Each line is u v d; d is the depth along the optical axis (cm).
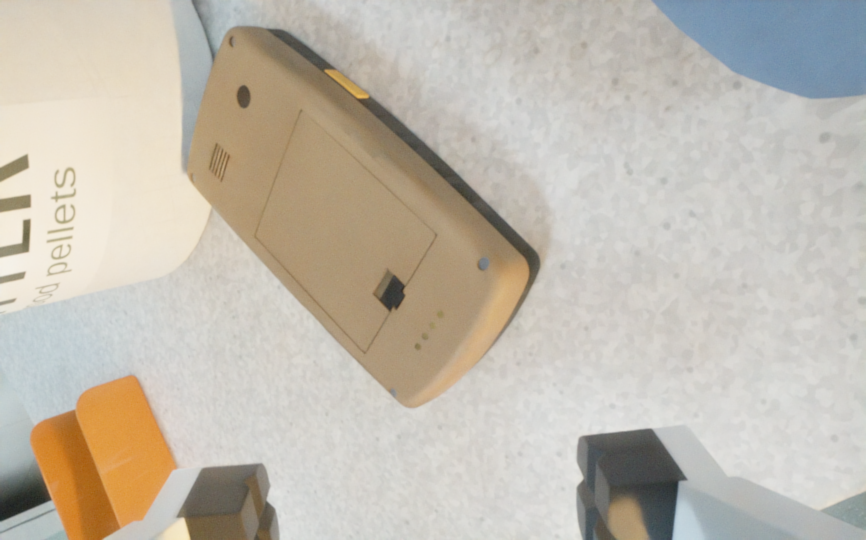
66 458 49.2
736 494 7.6
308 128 22.9
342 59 24.2
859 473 16.9
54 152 24.3
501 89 20.6
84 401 40.8
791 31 8.4
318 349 30.5
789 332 17.2
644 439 9.1
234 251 32.2
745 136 16.1
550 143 20.1
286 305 30.9
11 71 22.3
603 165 19.3
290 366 32.3
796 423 17.9
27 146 23.5
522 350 23.3
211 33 28.2
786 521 6.9
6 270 26.2
